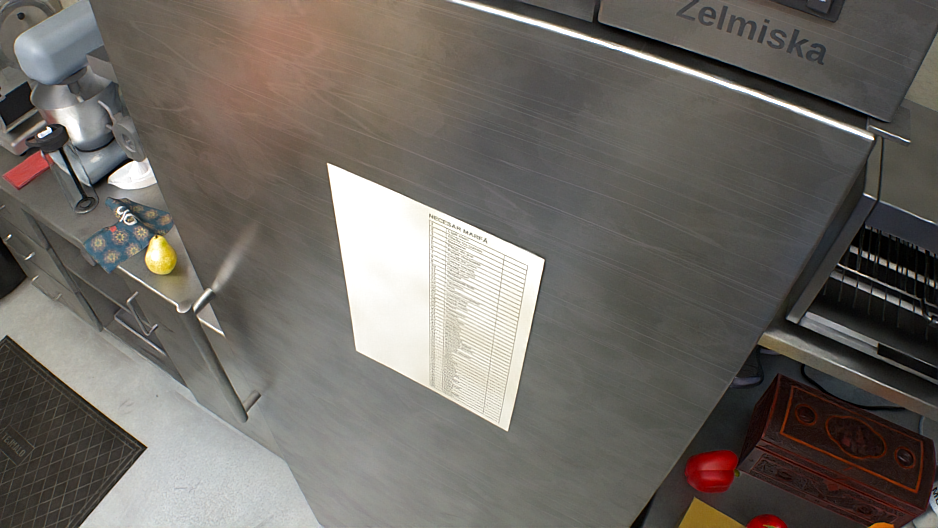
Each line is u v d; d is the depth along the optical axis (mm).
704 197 375
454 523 1055
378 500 1201
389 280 621
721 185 363
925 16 251
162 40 551
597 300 487
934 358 787
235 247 759
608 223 429
